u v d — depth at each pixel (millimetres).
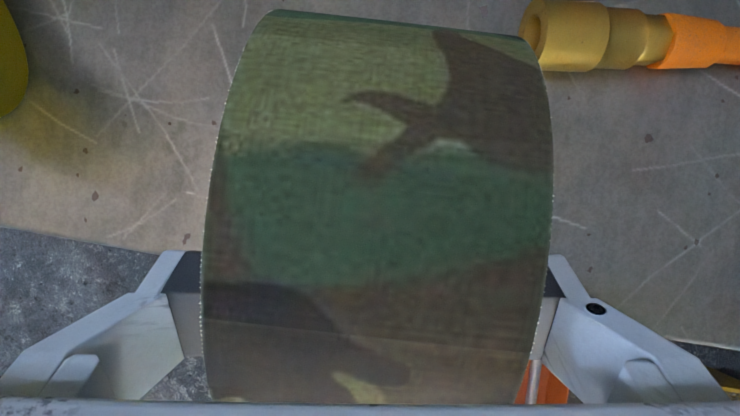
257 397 86
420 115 79
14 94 159
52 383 66
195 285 89
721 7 179
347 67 83
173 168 183
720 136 183
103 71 181
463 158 76
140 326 83
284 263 75
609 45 156
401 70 84
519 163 77
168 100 182
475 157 77
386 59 86
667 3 179
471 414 55
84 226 185
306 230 74
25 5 179
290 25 92
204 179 184
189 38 180
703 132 183
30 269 1095
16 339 1107
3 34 168
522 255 75
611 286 187
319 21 96
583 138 183
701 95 182
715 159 183
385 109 79
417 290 75
